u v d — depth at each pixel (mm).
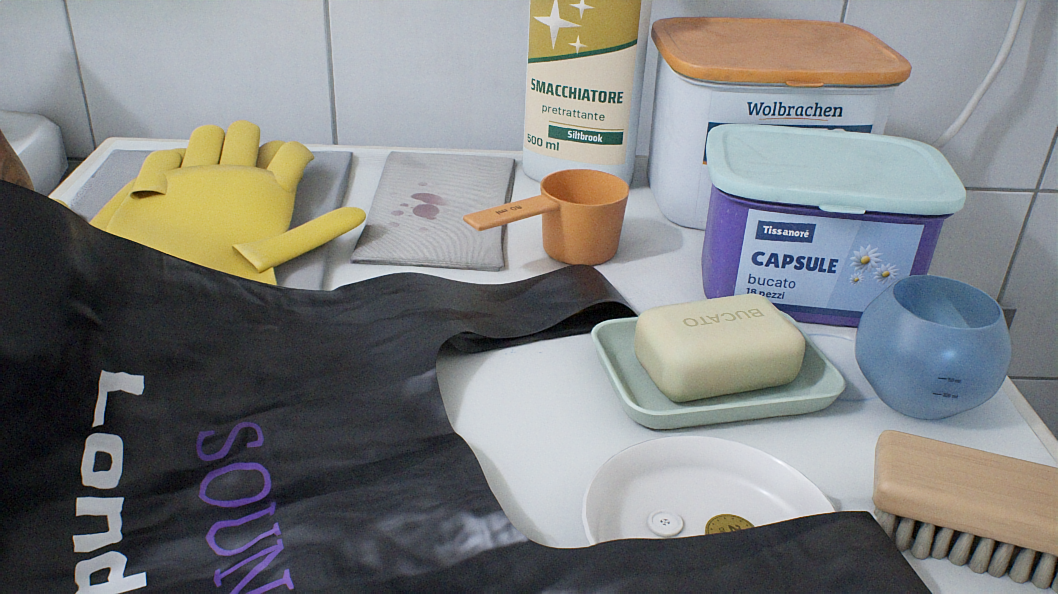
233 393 437
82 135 790
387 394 450
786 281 528
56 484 370
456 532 372
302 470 412
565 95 652
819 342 525
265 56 757
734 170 519
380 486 397
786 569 345
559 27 631
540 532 391
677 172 627
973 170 817
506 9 741
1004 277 874
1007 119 793
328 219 580
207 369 434
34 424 357
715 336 456
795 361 466
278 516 382
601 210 565
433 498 384
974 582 377
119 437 397
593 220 568
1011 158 811
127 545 372
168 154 635
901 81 591
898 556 360
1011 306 889
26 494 358
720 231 530
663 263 596
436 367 489
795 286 529
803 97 590
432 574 361
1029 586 377
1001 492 371
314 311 489
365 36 750
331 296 502
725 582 339
